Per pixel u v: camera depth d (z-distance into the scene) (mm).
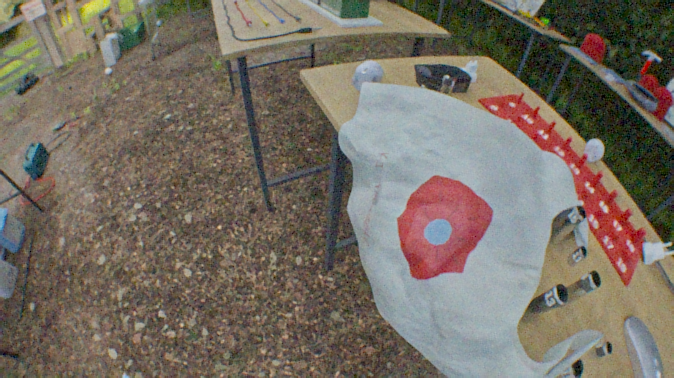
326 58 2098
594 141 372
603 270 241
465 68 505
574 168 356
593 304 212
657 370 121
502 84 527
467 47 2621
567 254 260
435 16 3464
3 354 436
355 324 900
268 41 567
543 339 196
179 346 772
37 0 1694
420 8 3354
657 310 185
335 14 675
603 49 1072
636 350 148
